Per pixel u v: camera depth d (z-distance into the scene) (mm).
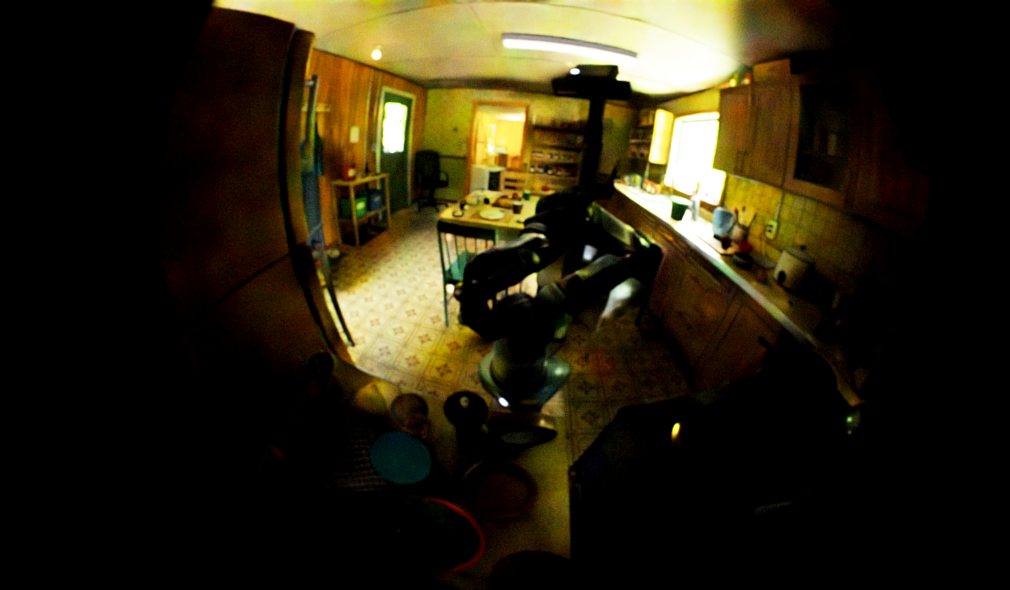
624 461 289
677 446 274
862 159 354
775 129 970
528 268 227
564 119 4322
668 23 1133
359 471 108
